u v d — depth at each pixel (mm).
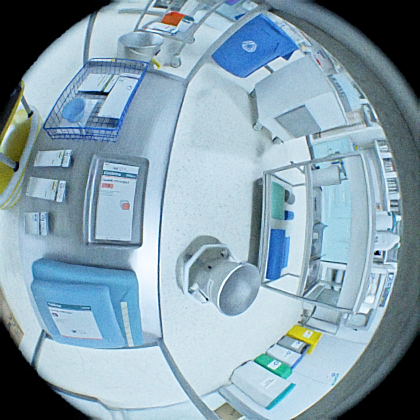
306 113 806
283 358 1227
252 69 1053
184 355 807
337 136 1621
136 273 439
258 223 1244
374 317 971
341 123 760
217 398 983
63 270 239
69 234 309
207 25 953
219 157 1016
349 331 1318
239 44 712
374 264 1198
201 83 926
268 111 1014
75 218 325
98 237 361
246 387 853
